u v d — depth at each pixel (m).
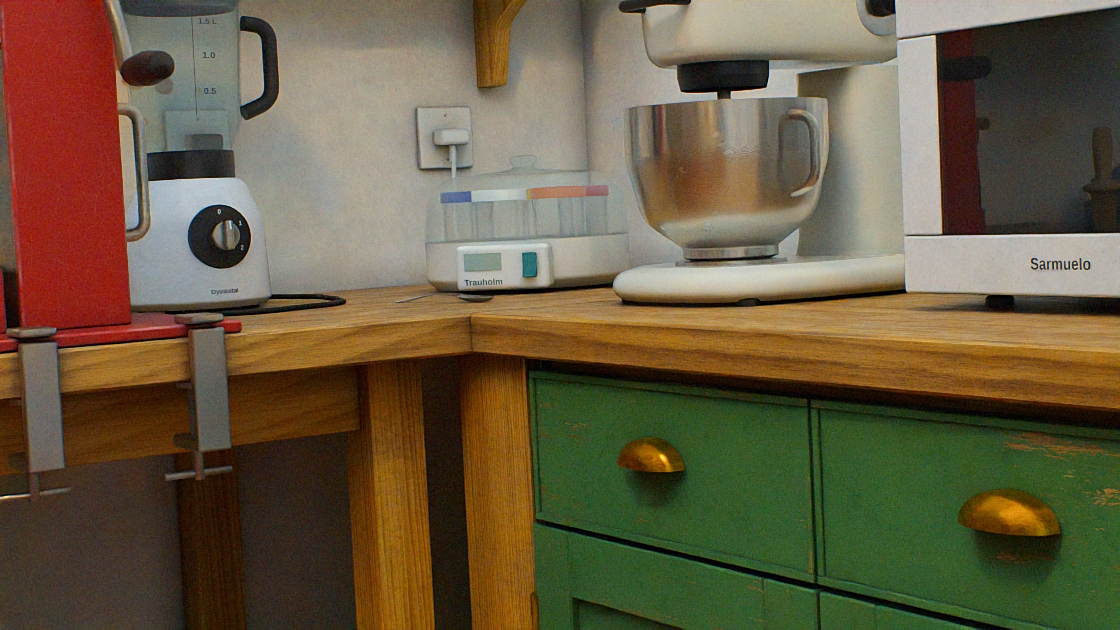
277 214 2.286
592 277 2.053
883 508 1.276
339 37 2.329
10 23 1.525
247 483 2.273
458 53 2.429
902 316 1.394
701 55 1.645
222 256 1.946
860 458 1.292
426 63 2.402
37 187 1.541
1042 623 1.157
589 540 1.599
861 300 1.613
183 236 1.934
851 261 1.664
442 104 2.417
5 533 2.103
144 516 2.198
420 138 2.390
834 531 1.322
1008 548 1.177
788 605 1.369
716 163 1.619
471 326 1.707
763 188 1.628
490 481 1.747
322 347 1.624
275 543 2.297
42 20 1.540
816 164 1.602
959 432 1.207
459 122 2.423
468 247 2.019
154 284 1.940
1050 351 1.103
